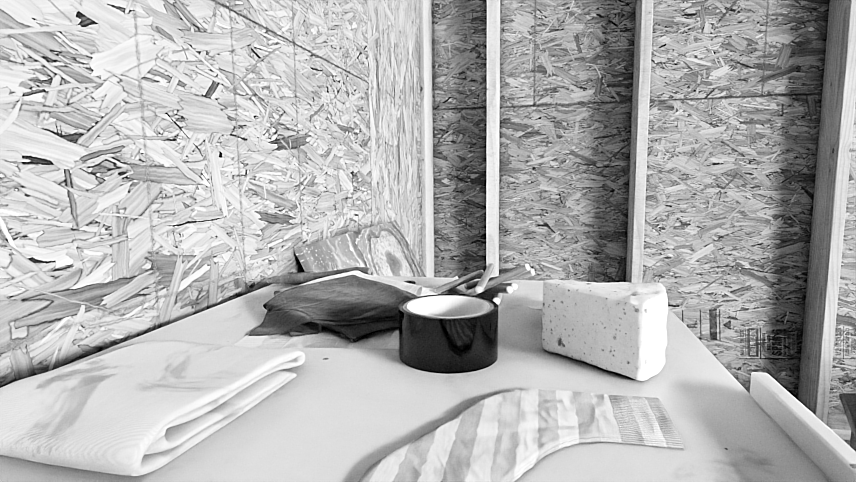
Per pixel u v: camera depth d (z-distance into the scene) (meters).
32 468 0.298
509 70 2.050
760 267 1.936
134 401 0.322
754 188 1.908
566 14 1.978
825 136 1.794
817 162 1.844
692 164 1.945
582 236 2.067
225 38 0.785
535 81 2.033
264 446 0.320
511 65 2.046
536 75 2.030
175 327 0.582
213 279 0.766
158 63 0.650
